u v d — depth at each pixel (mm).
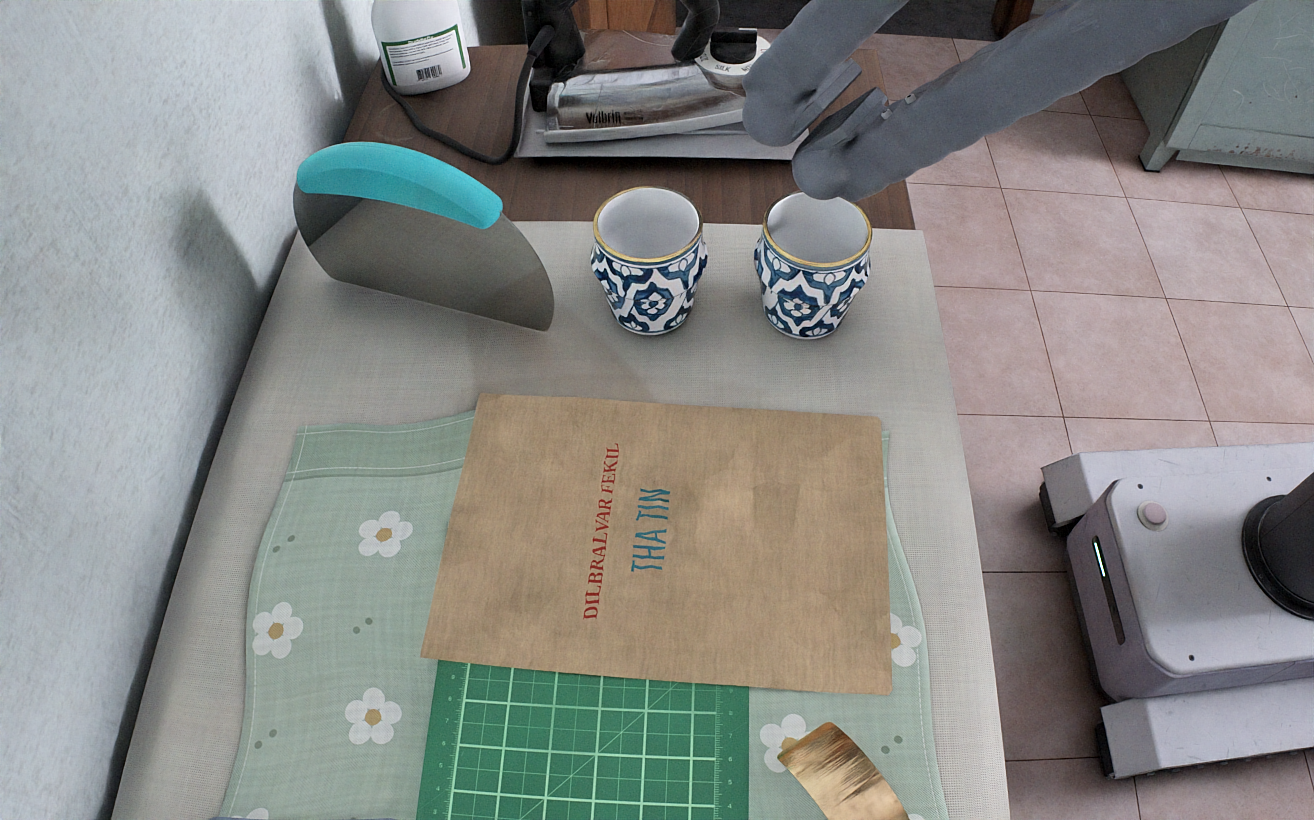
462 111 782
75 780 423
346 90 797
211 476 562
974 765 447
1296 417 1492
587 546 519
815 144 390
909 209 695
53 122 399
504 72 814
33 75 380
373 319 629
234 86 587
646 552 516
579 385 592
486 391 591
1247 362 1567
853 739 456
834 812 409
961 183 1849
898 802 413
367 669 483
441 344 615
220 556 525
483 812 435
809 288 550
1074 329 1618
